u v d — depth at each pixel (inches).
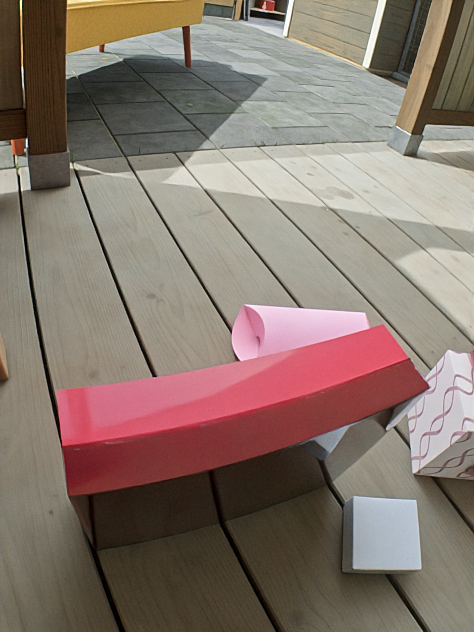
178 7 63.75
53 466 15.84
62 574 11.76
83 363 21.07
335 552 13.34
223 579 12.35
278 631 10.71
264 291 27.85
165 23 61.26
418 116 52.02
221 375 11.28
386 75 121.38
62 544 12.86
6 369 19.19
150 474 8.48
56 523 13.59
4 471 15.10
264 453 9.23
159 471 8.57
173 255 30.02
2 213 31.69
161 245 30.85
